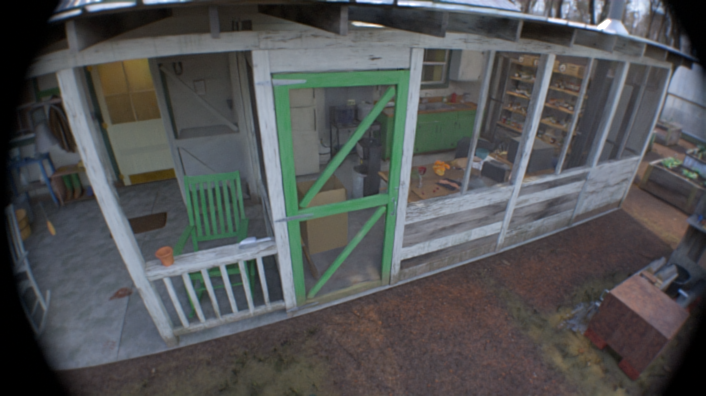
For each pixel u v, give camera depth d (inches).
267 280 123.59
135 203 169.40
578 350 97.44
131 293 112.88
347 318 109.49
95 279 117.22
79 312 101.96
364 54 77.16
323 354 96.94
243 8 167.28
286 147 79.45
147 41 57.73
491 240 137.49
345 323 107.63
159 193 180.07
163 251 82.43
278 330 104.11
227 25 169.66
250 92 100.73
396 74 82.00
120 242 73.02
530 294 120.64
